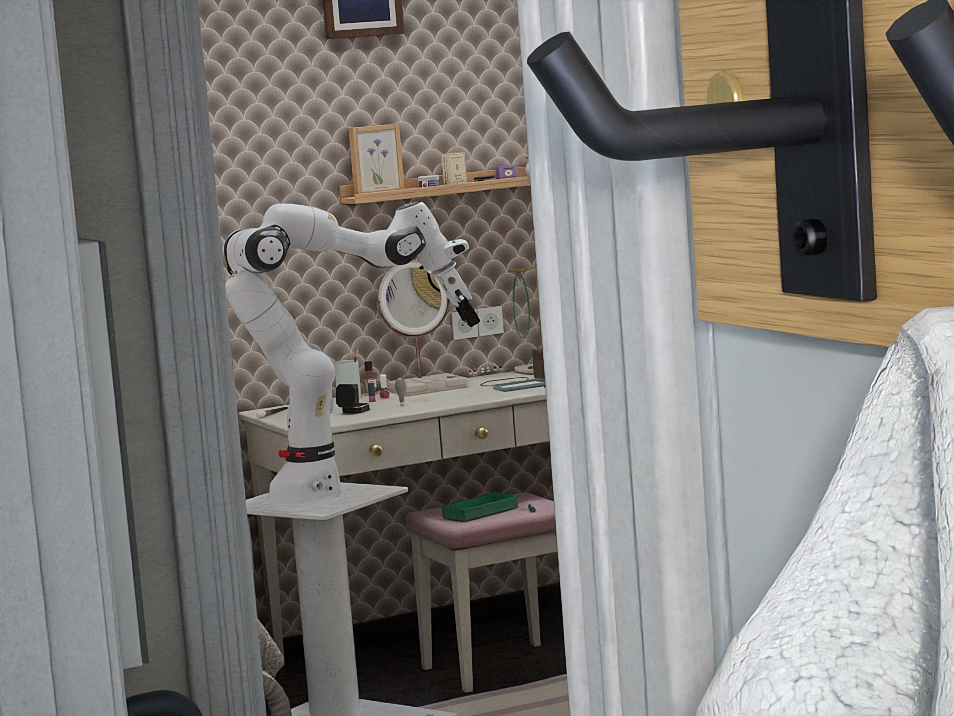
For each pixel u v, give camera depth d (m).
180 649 2.248
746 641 0.321
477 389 5.999
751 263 0.447
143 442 2.208
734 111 0.400
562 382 0.558
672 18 0.496
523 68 0.549
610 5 0.501
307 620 5.277
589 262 0.538
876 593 0.322
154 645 2.235
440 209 6.169
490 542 5.610
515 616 6.377
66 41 2.132
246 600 2.278
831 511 0.319
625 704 0.552
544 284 0.556
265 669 4.226
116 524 1.764
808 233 0.411
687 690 0.517
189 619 2.236
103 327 1.743
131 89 2.157
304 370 5.113
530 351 6.346
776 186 0.426
